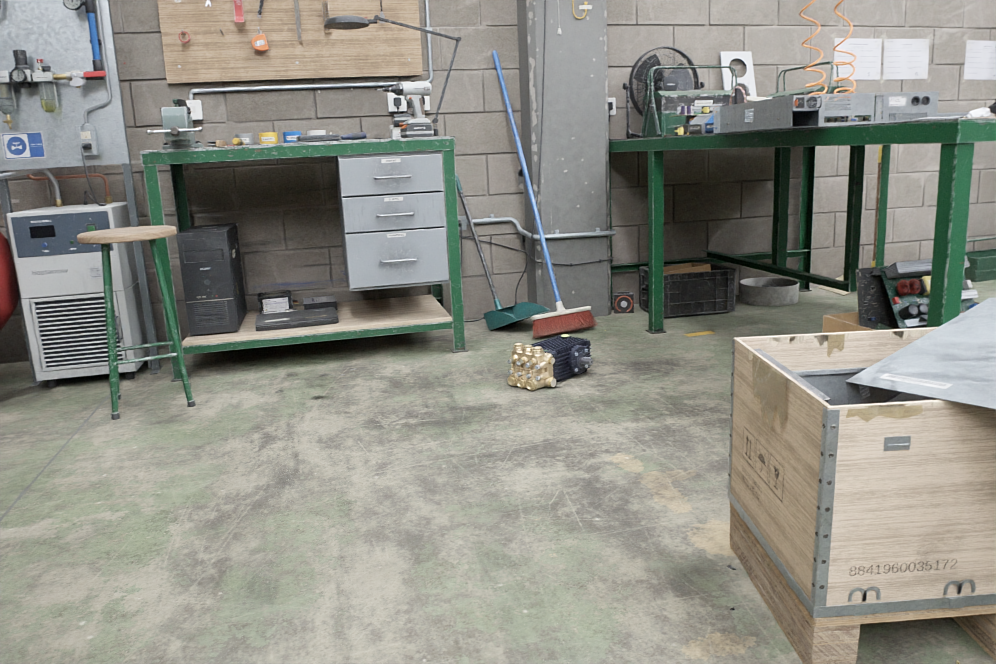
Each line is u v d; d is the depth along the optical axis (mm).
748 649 1252
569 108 3564
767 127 2242
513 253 3870
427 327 3209
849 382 1221
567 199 3656
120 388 2943
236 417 2542
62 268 2888
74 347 2968
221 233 3016
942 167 1727
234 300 3091
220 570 1577
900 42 4117
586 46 3520
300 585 1510
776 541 1299
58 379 3113
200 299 3050
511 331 3588
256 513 1833
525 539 1654
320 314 3258
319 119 3522
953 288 1759
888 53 4114
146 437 2387
